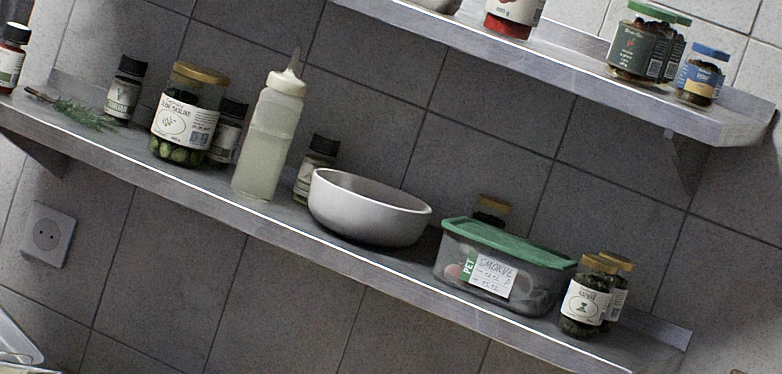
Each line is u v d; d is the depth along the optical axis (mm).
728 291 2780
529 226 2888
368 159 2979
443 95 2934
